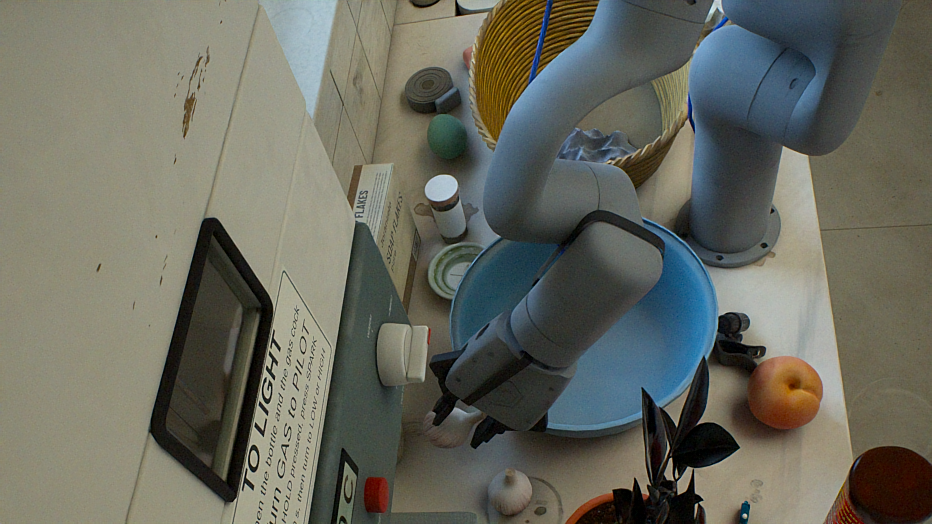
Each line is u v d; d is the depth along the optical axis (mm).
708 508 967
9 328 236
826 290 1050
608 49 680
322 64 1119
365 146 1331
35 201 247
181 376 686
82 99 270
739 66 867
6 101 236
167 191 319
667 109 1222
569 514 1008
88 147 273
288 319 429
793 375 935
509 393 846
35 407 246
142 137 303
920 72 2178
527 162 707
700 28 676
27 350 243
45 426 250
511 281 1129
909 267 1940
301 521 440
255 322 401
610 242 706
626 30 671
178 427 389
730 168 968
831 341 1018
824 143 845
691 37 673
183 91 332
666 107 1227
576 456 1039
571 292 732
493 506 1013
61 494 256
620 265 699
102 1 281
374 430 550
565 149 1230
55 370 255
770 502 951
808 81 828
